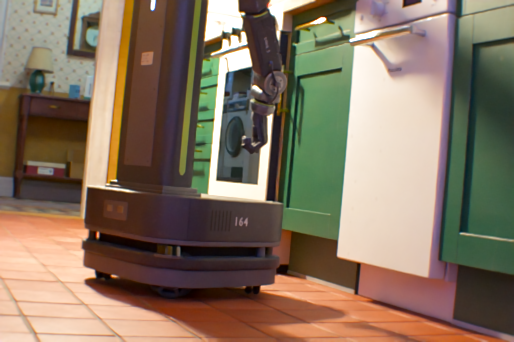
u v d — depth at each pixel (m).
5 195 6.144
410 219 1.896
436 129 1.830
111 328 1.444
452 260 1.747
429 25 1.888
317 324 1.699
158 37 1.942
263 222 1.978
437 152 1.819
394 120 2.000
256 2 1.873
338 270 2.340
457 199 1.753
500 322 1.665
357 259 2.103
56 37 6.309
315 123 2.440
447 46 1.818
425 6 1.902
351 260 2.134
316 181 2.400
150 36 1.966
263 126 2.025
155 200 1.825
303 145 2.502
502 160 1.633
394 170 1.980
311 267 2.497
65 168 6.362
